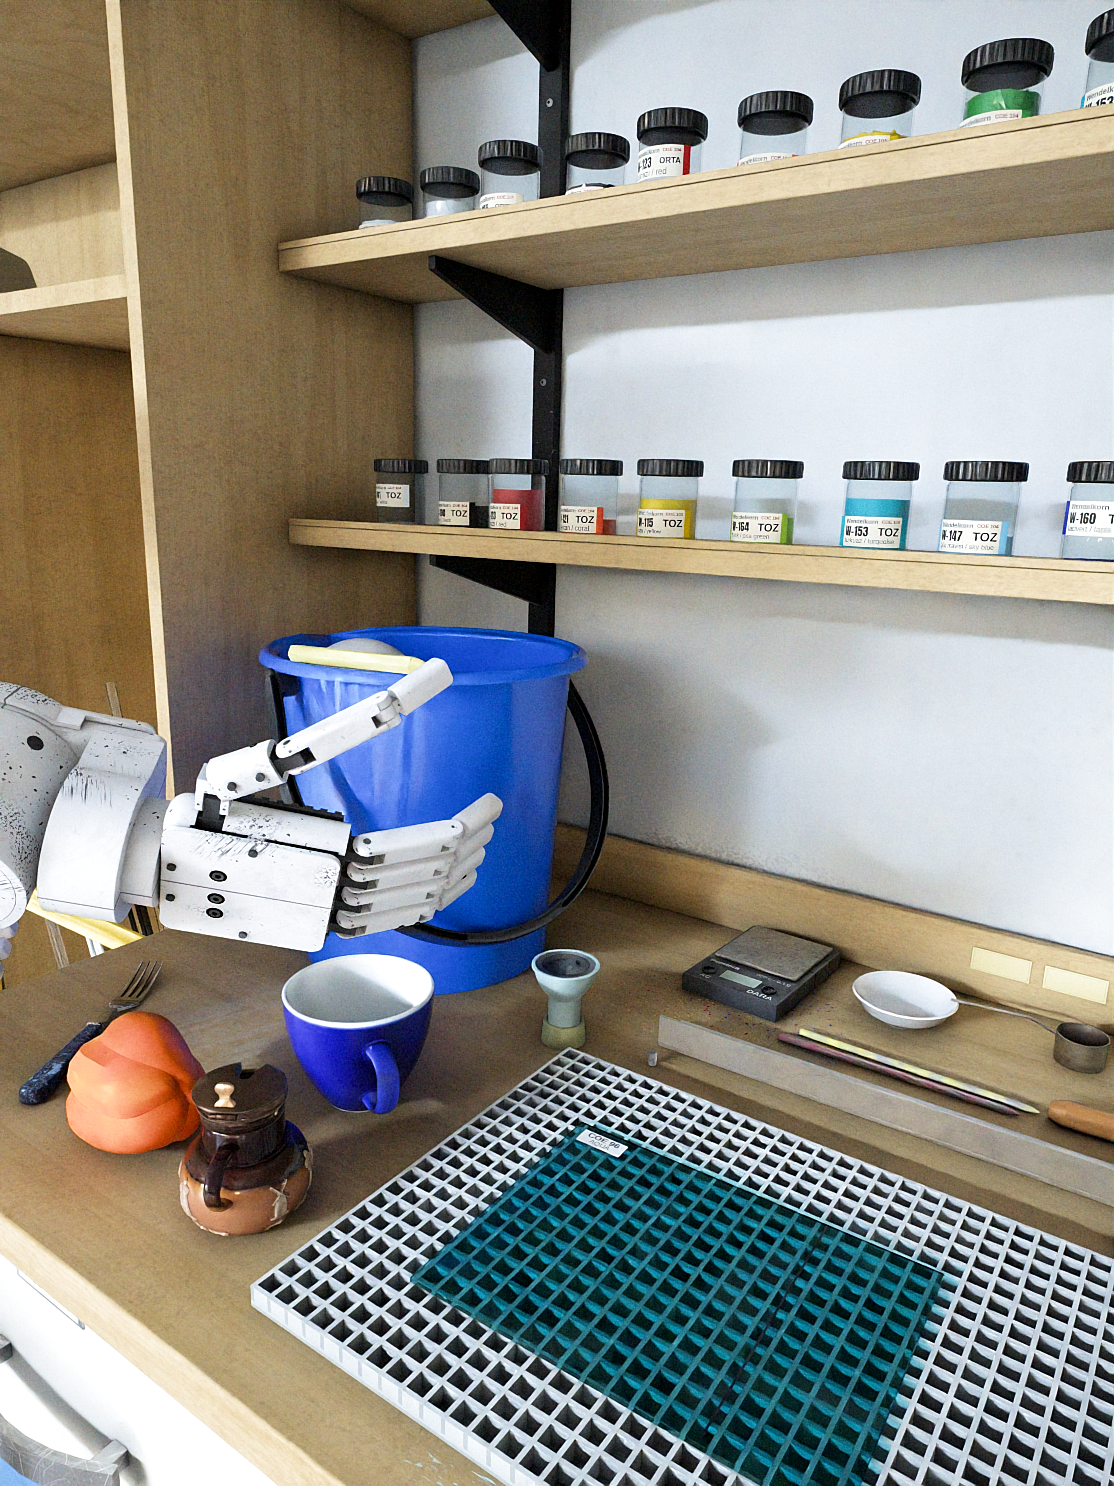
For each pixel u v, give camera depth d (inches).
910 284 30.99
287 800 29.06
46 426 43.70
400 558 43.14
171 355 32.92
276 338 36.15
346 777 30.25
